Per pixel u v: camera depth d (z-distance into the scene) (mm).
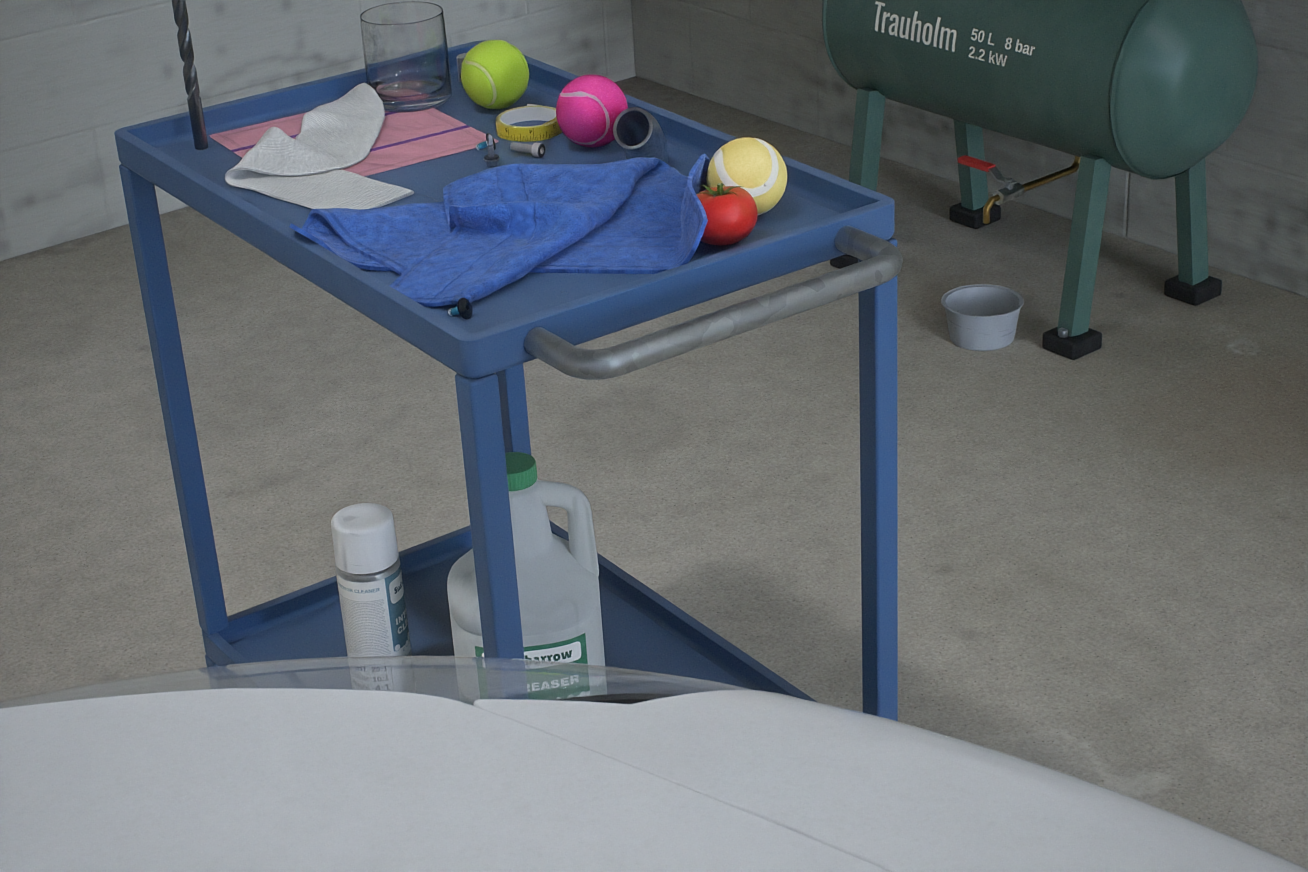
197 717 1117
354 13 4318
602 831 937
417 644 2279
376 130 2046
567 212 1754
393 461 3191
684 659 2225
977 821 930
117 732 1111
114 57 4023
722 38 4541
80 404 3429
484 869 912
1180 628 2667
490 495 1615
